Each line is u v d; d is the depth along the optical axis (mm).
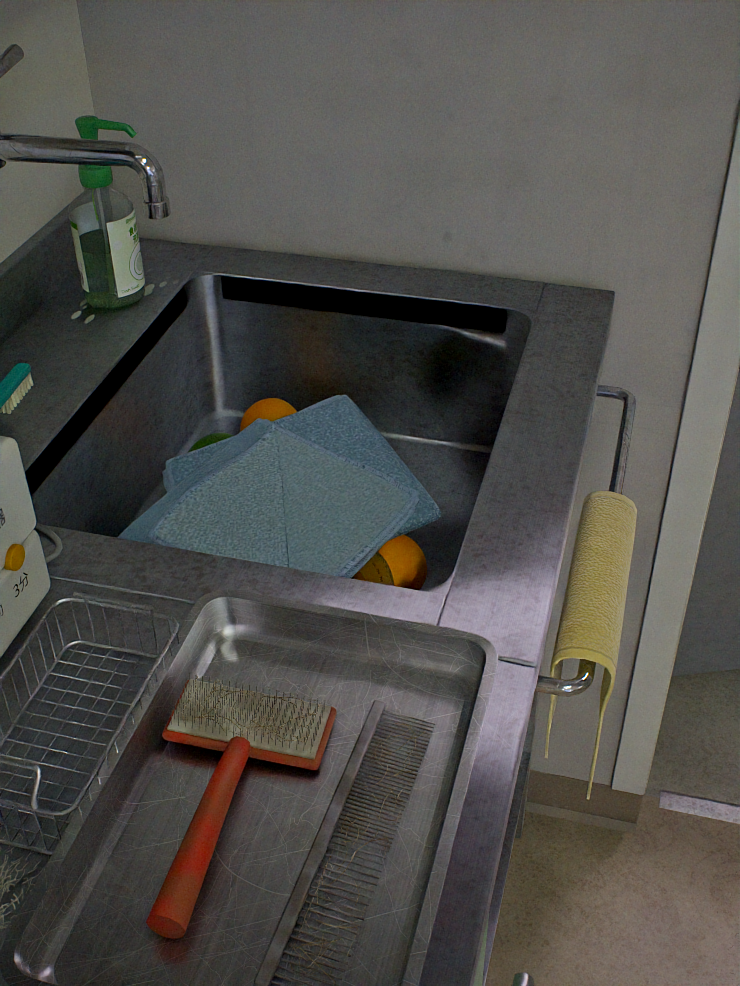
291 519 981
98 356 1021
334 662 717
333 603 762
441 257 1161
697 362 1147
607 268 1120
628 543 921
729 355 1133
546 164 1073
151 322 1073
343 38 1052
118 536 983
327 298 1132
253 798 635
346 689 699
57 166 1112
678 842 1598
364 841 612
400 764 653
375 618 710
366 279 1133
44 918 559
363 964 556
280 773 649
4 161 897
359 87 1076
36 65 1048
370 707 687
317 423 1083
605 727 1513
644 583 1347
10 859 607
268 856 605
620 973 1445
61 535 822
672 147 1032
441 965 556
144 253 1186
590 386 972
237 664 717
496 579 779
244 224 1198
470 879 594
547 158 1069
